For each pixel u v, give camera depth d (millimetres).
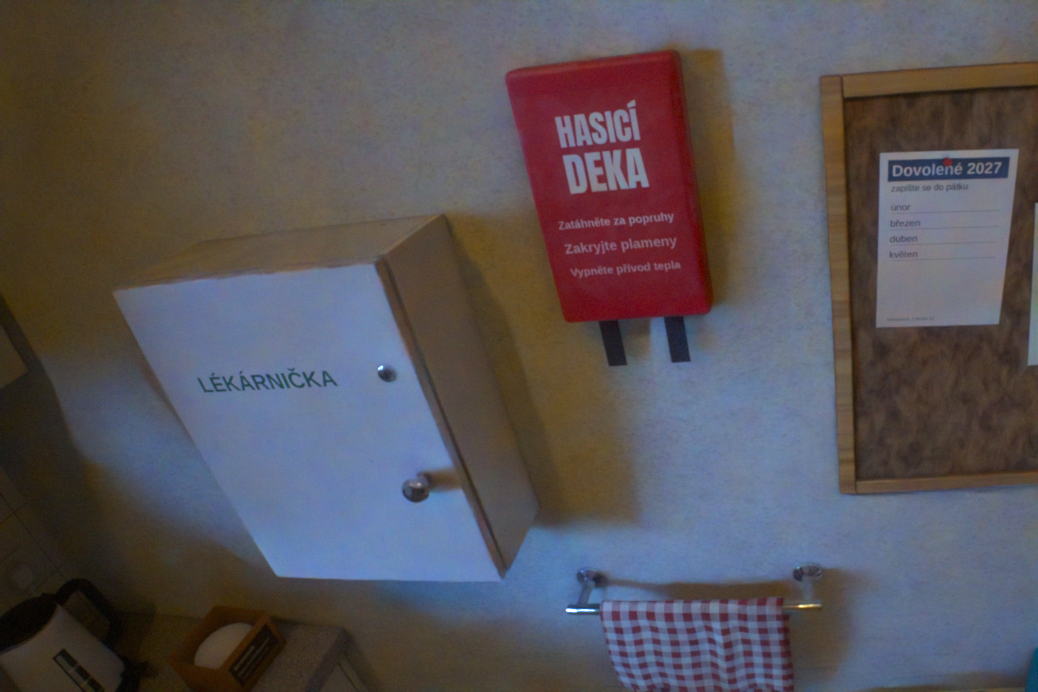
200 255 740
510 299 824
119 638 1087
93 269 832
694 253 737
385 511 808
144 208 783
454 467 765
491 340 854
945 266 759
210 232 797
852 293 782
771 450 919
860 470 911
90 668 972
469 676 1229
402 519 813
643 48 673
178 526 1079
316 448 764
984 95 666
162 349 706
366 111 715
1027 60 659
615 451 933
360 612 1155
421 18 666
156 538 1101
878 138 693
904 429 874
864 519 973
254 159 747
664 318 799
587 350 854
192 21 670
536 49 678
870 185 718
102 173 761
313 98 710
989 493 939
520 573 1071
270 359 704
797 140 712
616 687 1215
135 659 1105
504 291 819
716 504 972
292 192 766
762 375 860
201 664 1025
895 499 952
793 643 1122
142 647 1131
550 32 669
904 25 650
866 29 654
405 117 717
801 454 919
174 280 669
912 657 1128
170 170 757
